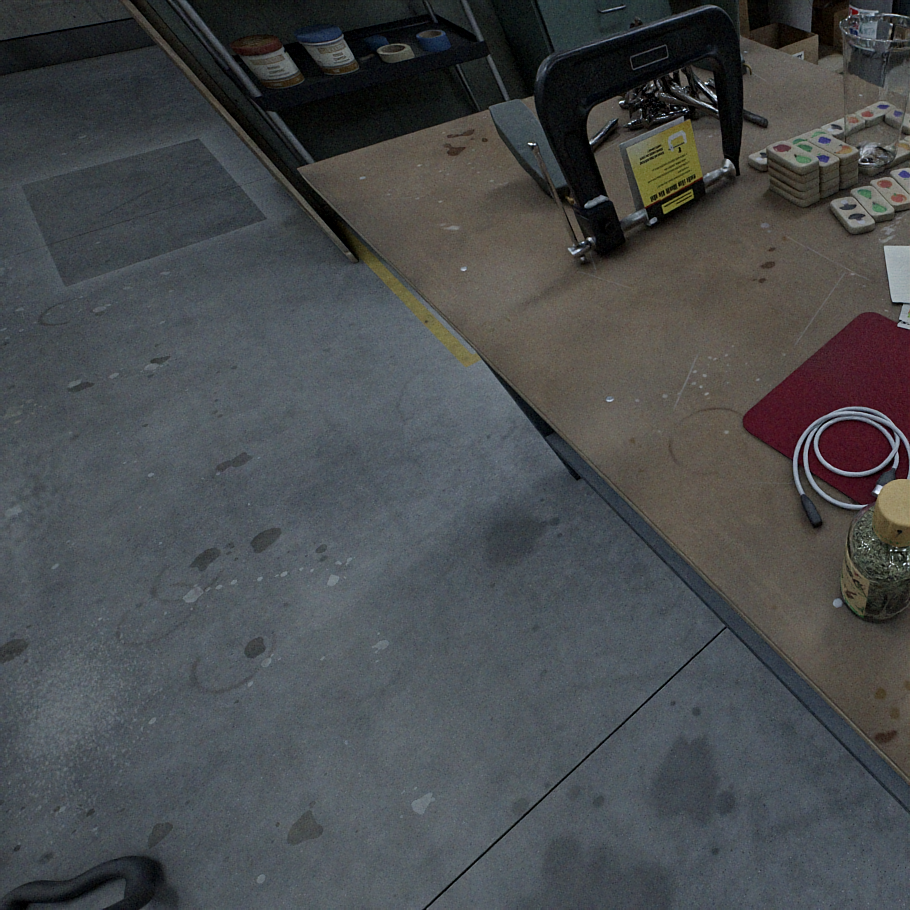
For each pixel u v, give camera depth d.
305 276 1.849
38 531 1.268
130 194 2.124
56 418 1.465
